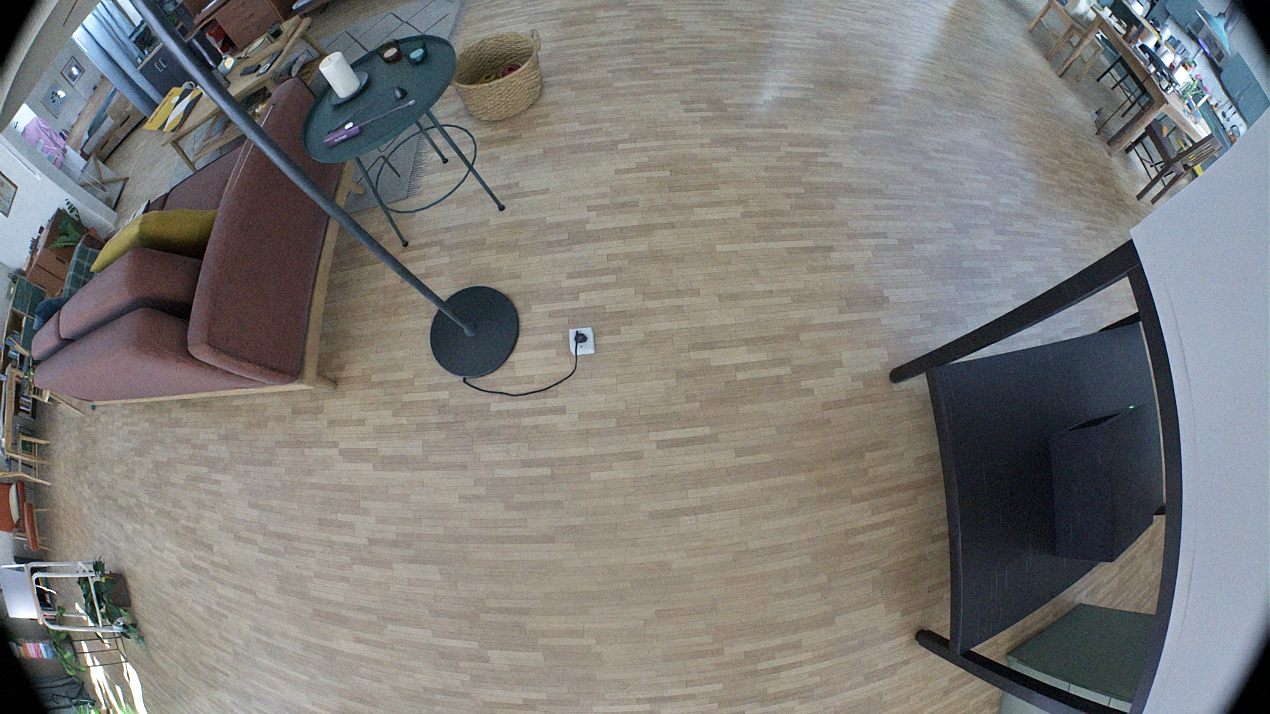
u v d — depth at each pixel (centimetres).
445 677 91.9
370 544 103.0
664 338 117.9
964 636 70.6
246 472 108.3
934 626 91.2
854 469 106.4
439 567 101.6
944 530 99.7
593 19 160.4
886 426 109.2
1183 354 23.1
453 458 110.1
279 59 113.1
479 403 114.1
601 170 133.9
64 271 119.5
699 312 119.6
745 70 147.7
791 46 153.2
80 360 44.8
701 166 133.5
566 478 108.3
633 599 99.2
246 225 71.5
